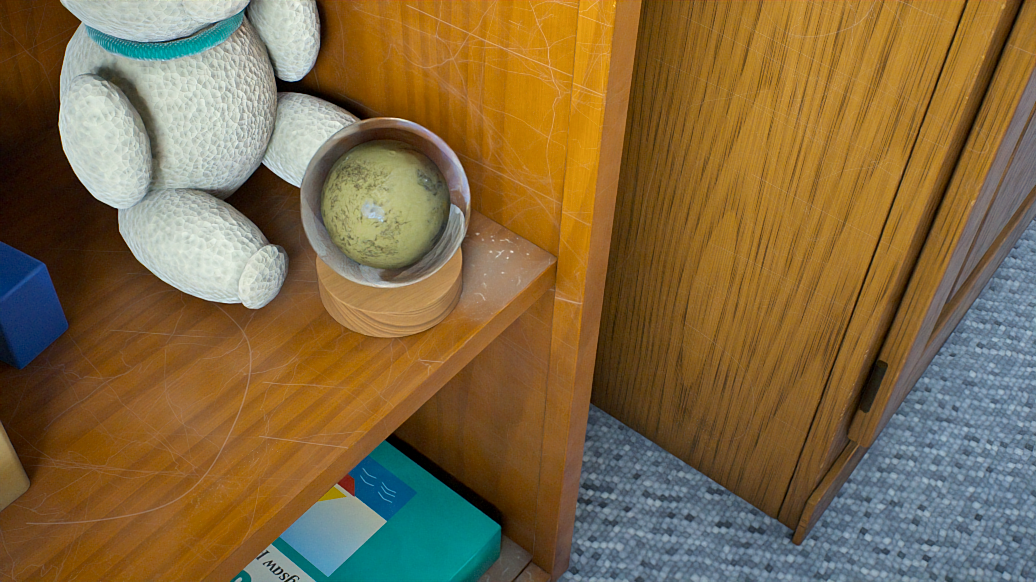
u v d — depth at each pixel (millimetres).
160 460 502
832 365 790
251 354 545
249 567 748
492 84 552
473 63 552
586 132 523
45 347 541
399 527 772
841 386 794
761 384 847
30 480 493
